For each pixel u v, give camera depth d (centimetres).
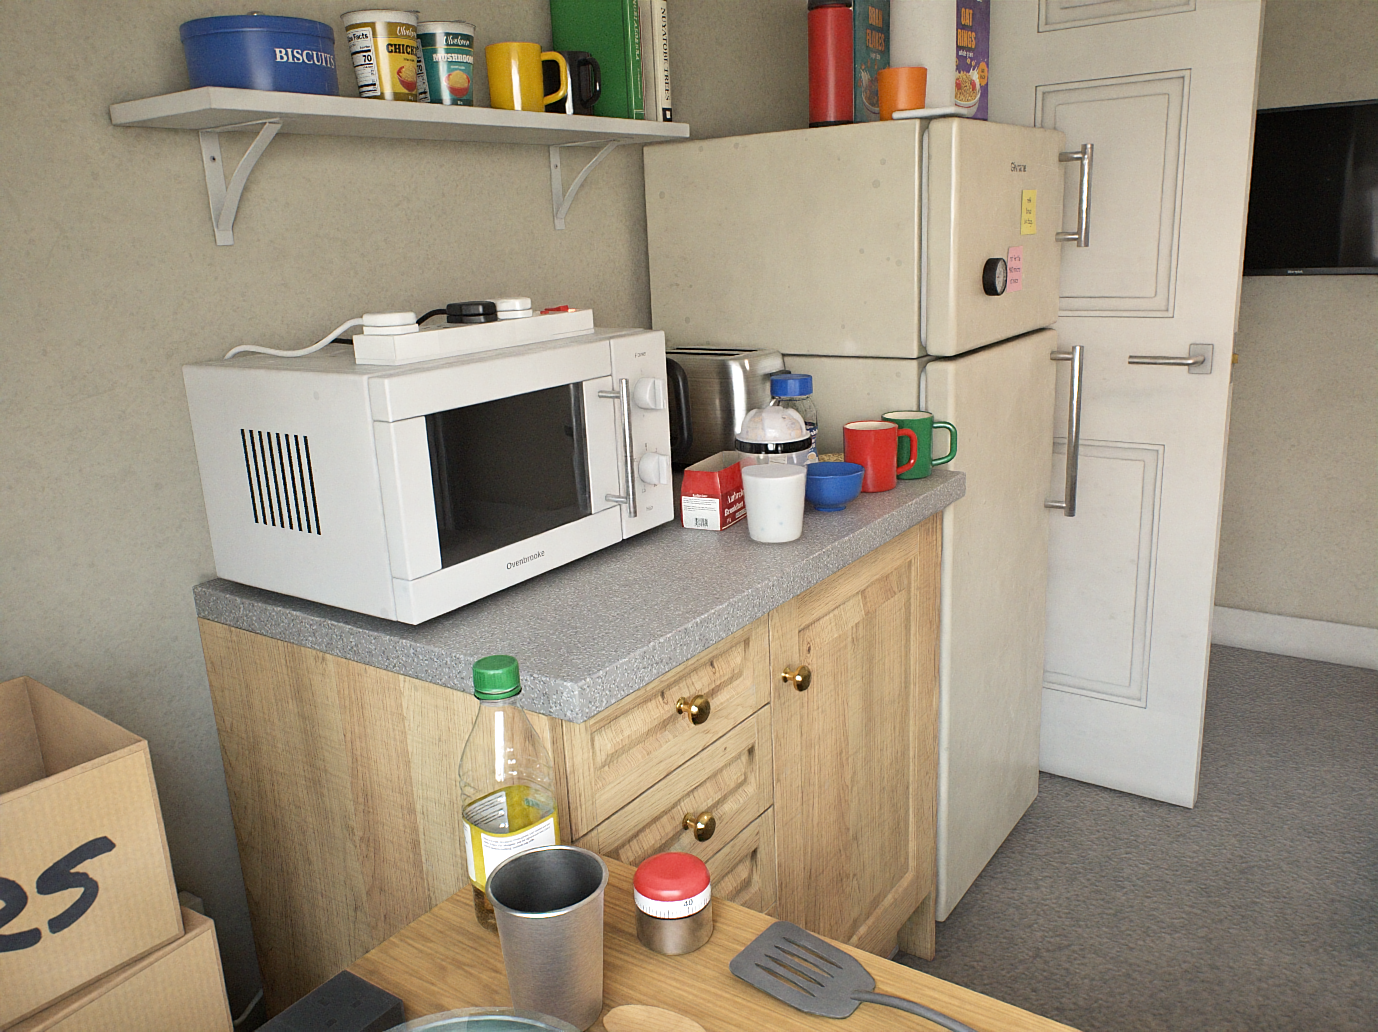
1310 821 237.0
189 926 93.1
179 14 130.8
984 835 215.7
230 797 141.4
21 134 118.3
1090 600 246.0
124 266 129.0
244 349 130.6
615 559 136.3
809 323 187.6
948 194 168.4
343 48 149.8
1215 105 207.7
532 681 102.5
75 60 121.9
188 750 143.0
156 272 132.2
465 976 85.5
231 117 123.5
